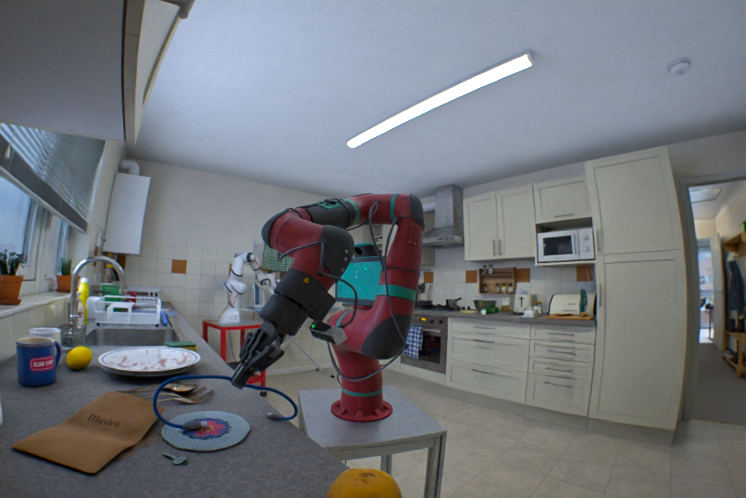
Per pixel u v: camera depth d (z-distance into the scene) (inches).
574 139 78.98
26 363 15.05
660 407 52.05
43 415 12.06
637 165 63.30
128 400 15.17
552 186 91.53
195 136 84.87
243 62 53.42
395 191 144.26
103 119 15.09
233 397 21.73
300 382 120.75
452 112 72.99
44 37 7.61
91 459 9.43
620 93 53.38
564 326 75.85
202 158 102.44
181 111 69.72
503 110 69.42
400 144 93.92
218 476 11.23
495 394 88.87
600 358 66.51
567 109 64.36
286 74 58.63
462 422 82.68
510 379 86.21
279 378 124.00
